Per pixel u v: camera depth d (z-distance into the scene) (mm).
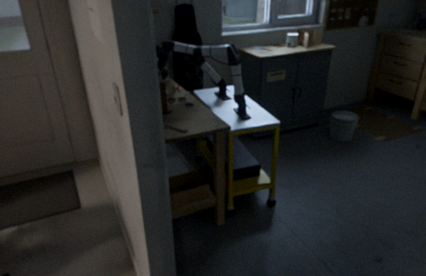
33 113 2784
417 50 3717
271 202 2459
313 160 3092
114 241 2188
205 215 2403
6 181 2824
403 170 2933
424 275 1935
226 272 1956
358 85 4340
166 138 1828
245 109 2267
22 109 2736
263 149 3287
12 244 2174
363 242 2167
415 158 3116
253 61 3163
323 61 3371
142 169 1233
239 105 2239
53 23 2586
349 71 4170
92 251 2113
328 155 3174
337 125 3379
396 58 3962
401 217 2383
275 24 3550
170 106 2266
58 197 2608
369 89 4387
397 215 2402
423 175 2861
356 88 4347
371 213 2422
